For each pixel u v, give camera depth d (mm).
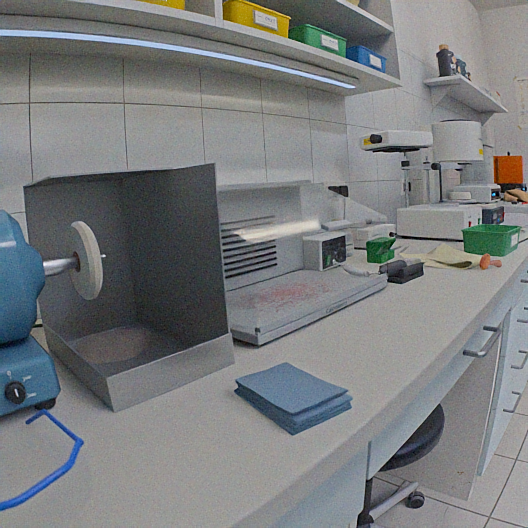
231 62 861
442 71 1724
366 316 600
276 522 286
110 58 720
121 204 597
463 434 1025
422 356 442
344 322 583
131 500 238
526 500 951
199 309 496
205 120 907
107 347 496
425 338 493
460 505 1014
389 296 692
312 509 323
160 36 619
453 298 644
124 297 612
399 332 524
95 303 576
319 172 1223
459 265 867
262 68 929
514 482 1049
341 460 303
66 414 351
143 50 712
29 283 351
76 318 555
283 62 840
